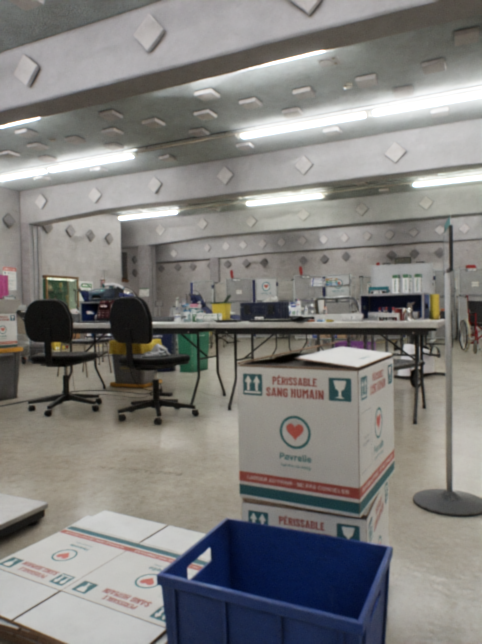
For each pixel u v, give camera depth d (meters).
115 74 5.857
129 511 2.199
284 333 4.117
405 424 3.733
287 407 1.293
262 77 7.446
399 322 3.706
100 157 10.913
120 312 3.960
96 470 2.777
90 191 13.036
